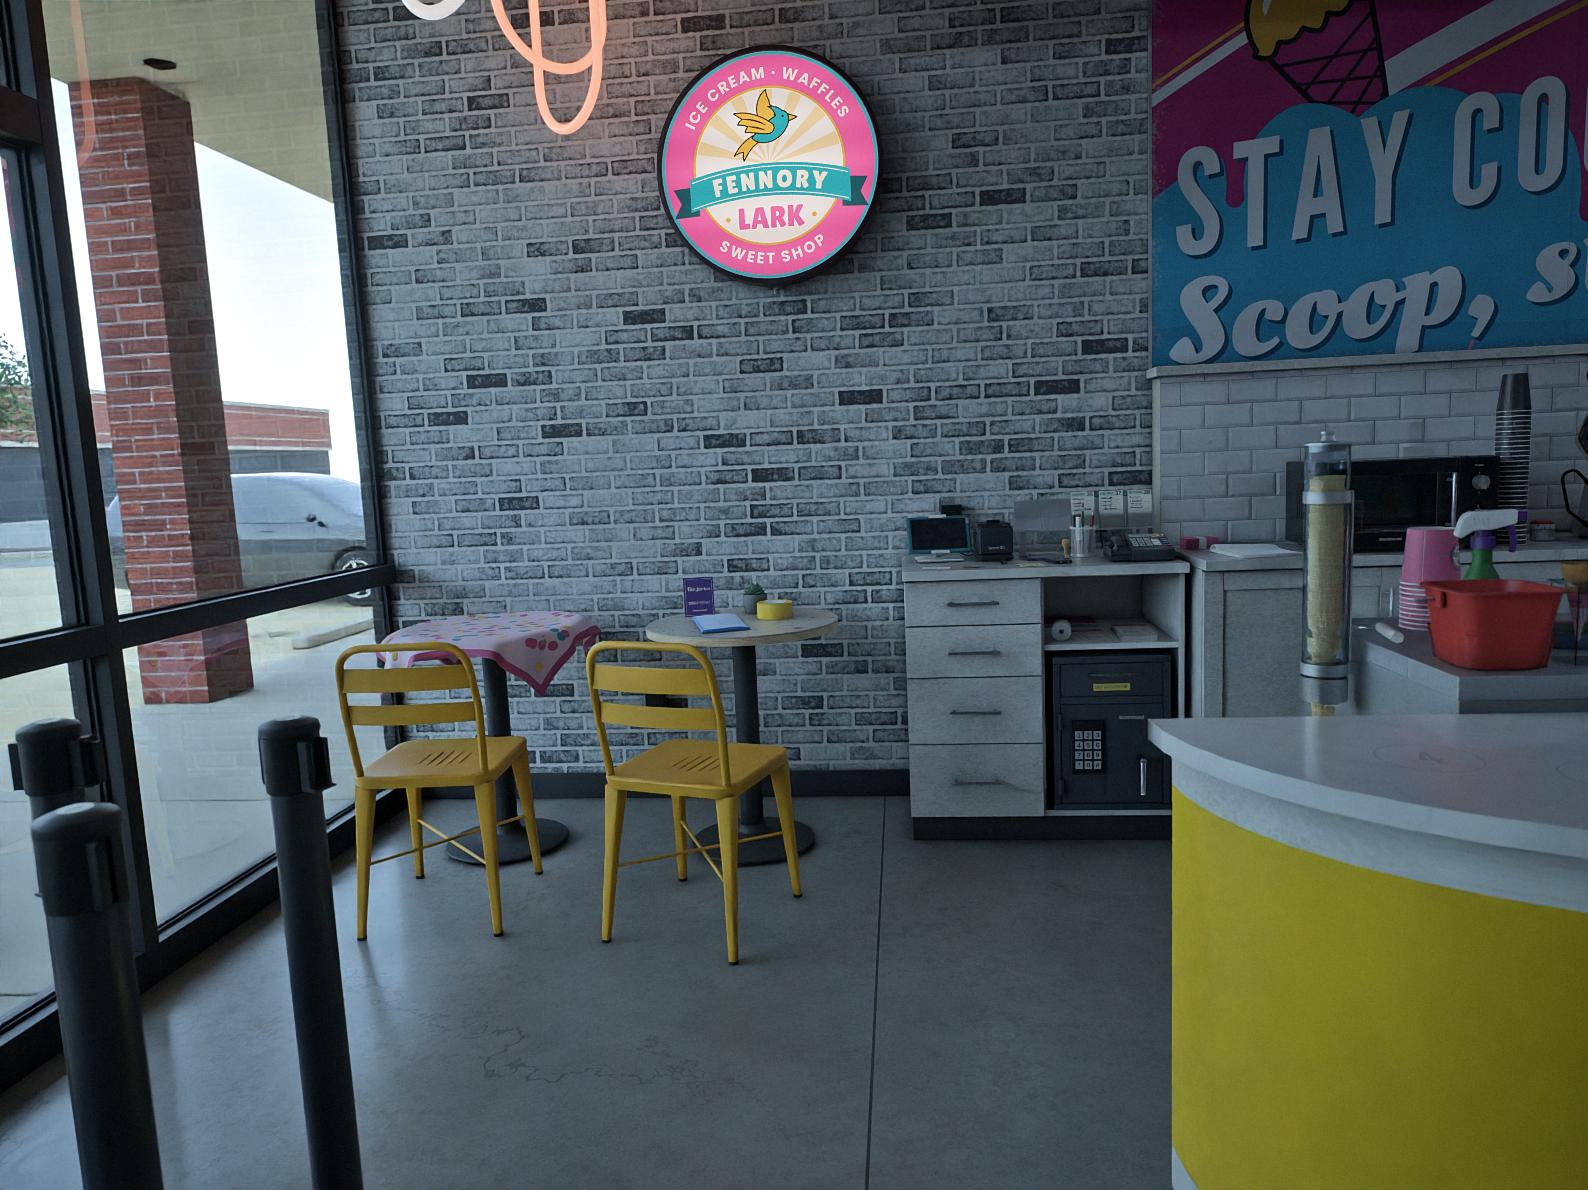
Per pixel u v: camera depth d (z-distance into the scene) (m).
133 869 2.540
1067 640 3.226
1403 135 3.339
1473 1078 1.136
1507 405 2.971
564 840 3.449
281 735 1.288
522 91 3.636
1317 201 3.392
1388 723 1.428
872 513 3.686
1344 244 3.399
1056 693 3.180
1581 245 3.322
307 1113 1.361
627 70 3.587
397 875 3.246
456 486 3.845
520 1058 2.197
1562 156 3.295
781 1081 2.073
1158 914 2.738
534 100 3.635
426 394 3.813
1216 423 3.404
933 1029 2.237
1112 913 2.756
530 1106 2.028
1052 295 3.524
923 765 3.240
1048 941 2.615
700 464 3.733
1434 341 3.406
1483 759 1.253
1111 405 3.548
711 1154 1.863
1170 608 3.209
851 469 3.675
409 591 3.918
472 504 3.847
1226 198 3.421
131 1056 0.999
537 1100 2.047
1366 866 1.190
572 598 3.850
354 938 2.811
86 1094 0.981
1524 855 1.081
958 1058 2.125
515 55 3.623
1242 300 3.456
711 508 3.749
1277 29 3.340
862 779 3.800
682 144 3.493
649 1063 2.157
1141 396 3.534
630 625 3.838
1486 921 1.109
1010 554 3.339
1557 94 3.275
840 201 3.459
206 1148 1.944
